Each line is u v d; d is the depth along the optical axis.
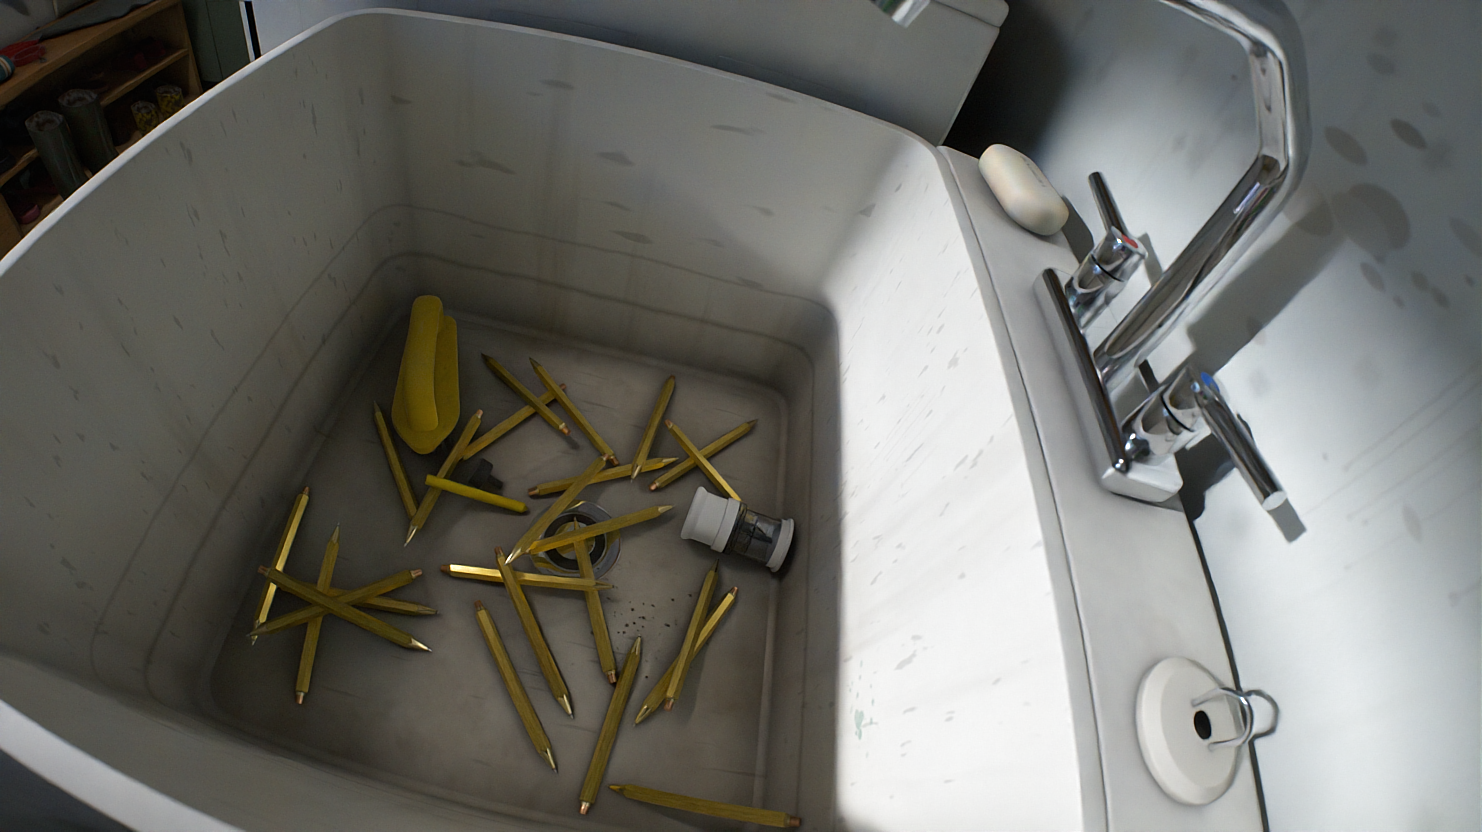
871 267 0.505
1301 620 0.185
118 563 0.259
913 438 0.354
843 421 0.478
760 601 0.509
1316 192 0.209
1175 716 0.172
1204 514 0.256
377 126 0.452
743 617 0.496
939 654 0.263
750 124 0.445
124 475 0.261
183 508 0.318
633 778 0.395
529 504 0.510
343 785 0.253
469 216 0.526
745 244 0.530
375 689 0.381
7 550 0.177
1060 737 0.175
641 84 0.427
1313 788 0.152
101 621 0.243
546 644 0.441
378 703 0.376
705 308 0.588
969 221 0.368
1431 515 0.138
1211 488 0.255
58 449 0.210
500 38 0.401
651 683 0.443
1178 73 0.312
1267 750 0.180
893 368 0.409
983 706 0.220
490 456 0.528
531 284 0.583
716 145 0.461
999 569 0.240
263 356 0.388
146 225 0.247
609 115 0.448
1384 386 0.168
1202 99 0.290
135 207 0.236
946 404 0.325
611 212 0.516
